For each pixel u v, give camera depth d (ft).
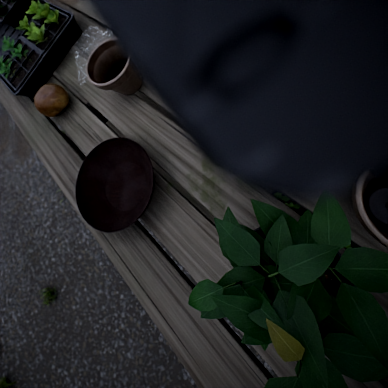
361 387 0.938
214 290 0.742
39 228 5.258
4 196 6.086
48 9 2.384
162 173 3.464
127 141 1.611
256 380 1.076
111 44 1.762
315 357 0.551
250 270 0.776
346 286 0.562
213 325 1.207
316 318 0.597
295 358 0.554
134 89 1.838
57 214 5.159
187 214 1.435
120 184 1.694
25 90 2.316
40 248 5.076
